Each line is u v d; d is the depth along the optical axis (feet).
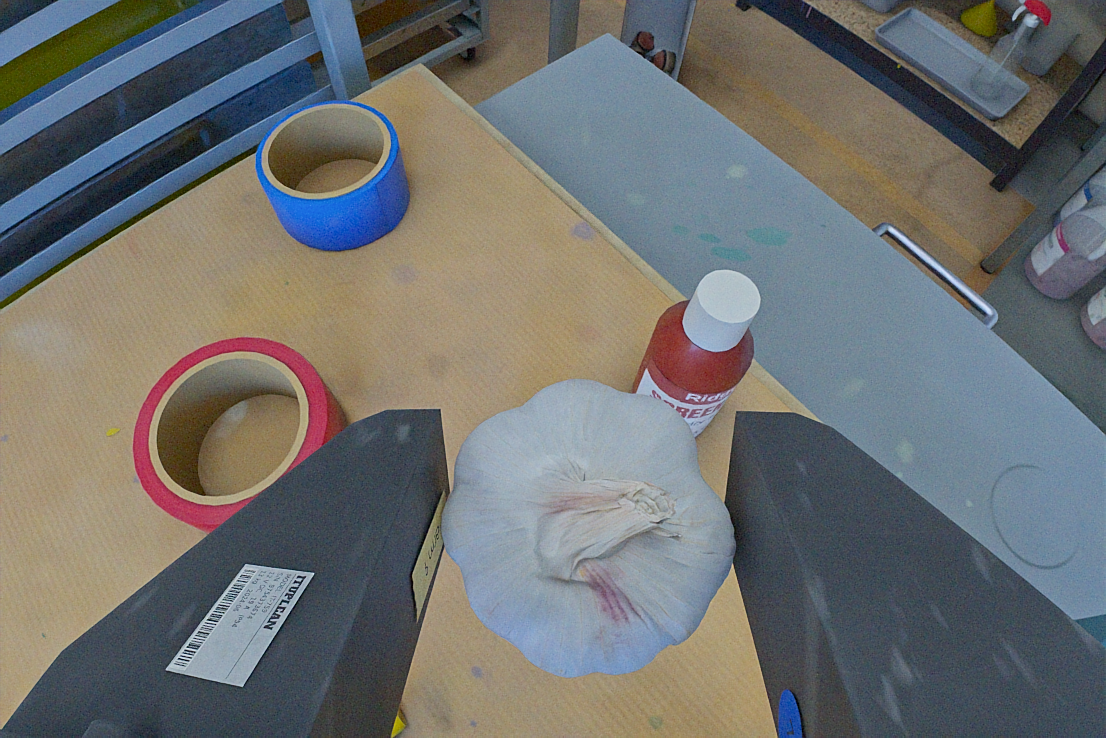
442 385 1.246
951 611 0.221
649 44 5.866
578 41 6.131
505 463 0.324
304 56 1.679
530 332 1.299
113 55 1.433
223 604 0.241
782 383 1.742
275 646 0.223
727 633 1.046
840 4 5.788
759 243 1.953
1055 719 0.175
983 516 1.573
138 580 1.075
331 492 0.306
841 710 0.197
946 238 5.100
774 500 0.285
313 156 1.462
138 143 1.530
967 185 5.376
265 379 1.171
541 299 1.335
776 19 6.356
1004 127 5.093
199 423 1.167
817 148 5.525
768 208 2.015
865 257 1.934
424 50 6.065
